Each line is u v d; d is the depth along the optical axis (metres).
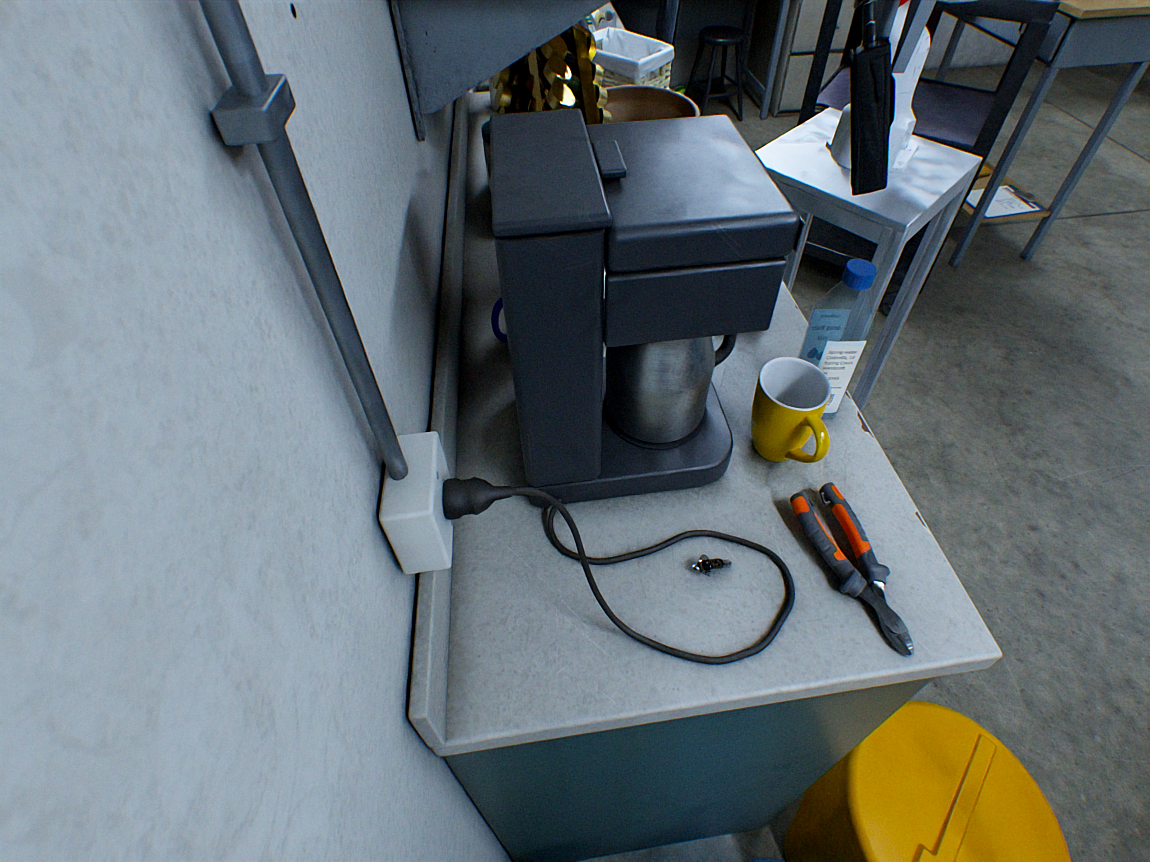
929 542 0.660
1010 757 0.983
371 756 0.392
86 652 0.165
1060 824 1.253
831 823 1.051
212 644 0.225
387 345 0.535
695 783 0.843
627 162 0.527
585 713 0.546
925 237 1.369
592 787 0.771
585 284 0.478
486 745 0.547
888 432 1.990
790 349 0.880
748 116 3.788
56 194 0.169
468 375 0.854
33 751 0.146
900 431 1.992
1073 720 1.387
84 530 0.168
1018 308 2.426
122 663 0.178
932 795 0.949
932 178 1.181
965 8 1.704
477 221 1.145
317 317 0.367
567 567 0.646
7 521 0.145
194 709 0.211
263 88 0.263
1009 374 2.167
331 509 0.361
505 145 0.522
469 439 0.772
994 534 1.722
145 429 0.198
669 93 1.237
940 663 0.572
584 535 0.673
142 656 0.187
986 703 1.415
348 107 0.479
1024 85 4.067
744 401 0.810
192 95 0.247
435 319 0.814
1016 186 2.657
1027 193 2.594
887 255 1.116
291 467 0.309
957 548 1.694
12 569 0.145
